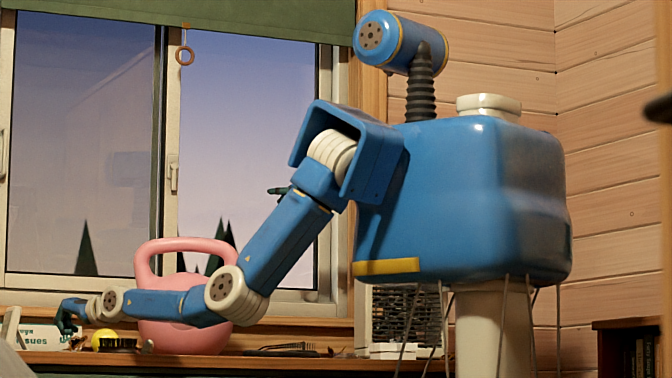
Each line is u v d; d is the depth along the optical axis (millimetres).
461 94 3940
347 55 3882
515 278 2659
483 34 3996
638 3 3740
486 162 2624
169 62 3674
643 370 3167
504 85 4003
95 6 3525
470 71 3962
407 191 2709
